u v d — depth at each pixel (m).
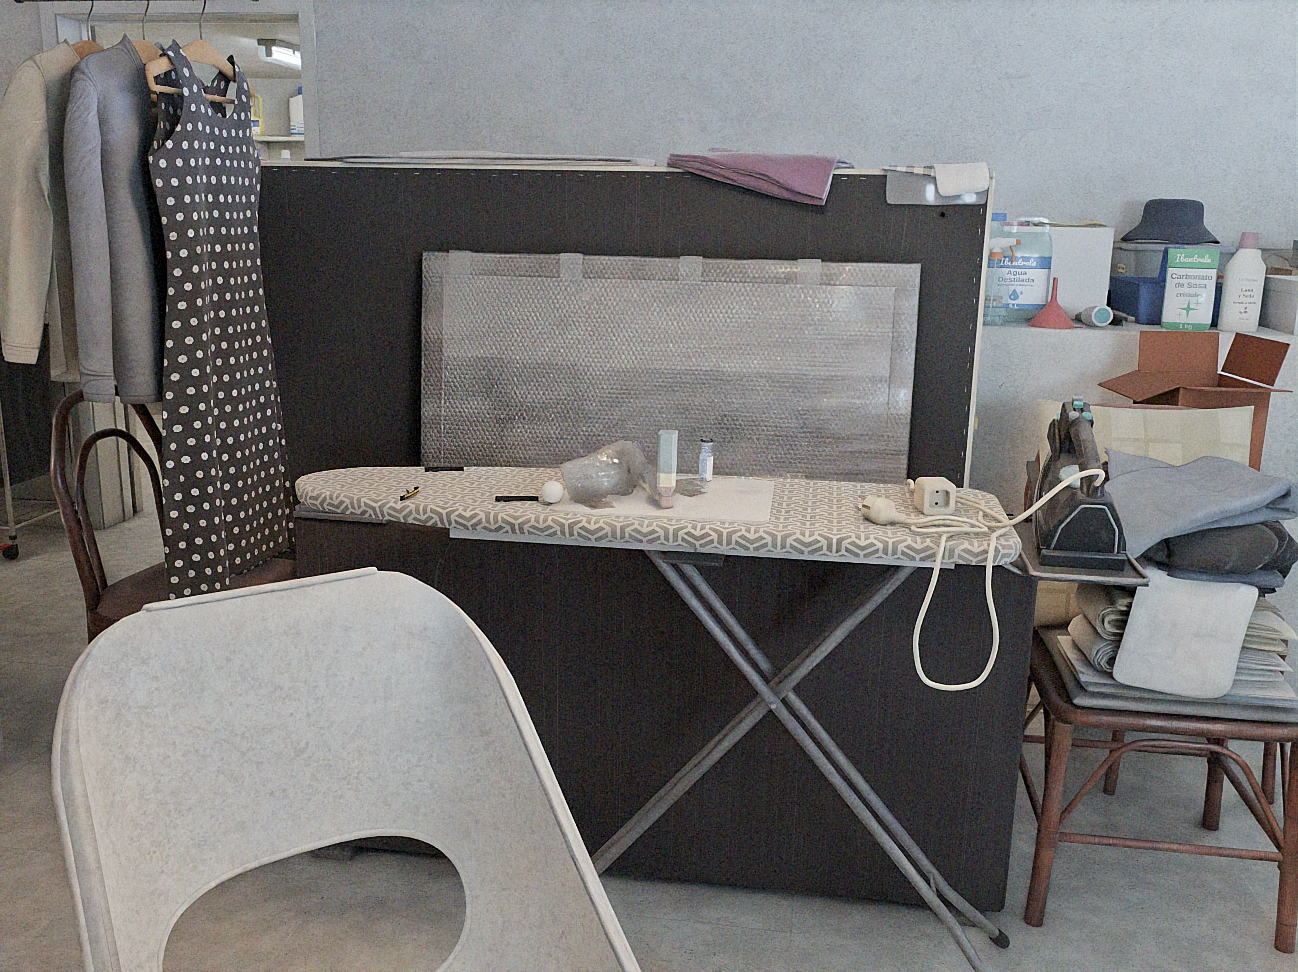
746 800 2.246
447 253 2.639
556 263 2.559
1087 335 3.001
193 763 1.147
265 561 2.600
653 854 2.305
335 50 4.191
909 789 2.189
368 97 4.212
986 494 1.974
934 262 2.480
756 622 2.159
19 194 2.160
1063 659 2.291
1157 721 2.109
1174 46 3.772
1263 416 2.592
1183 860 2.470
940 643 2.116
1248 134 3.797
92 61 2.142
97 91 2.134
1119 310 3.385
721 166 2.462
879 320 2.476
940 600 2.097
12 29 4.359
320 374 2.757
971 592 2.086
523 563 2.205
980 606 2.089
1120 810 2.673
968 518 1.816
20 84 2.139
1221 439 2.396
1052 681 2.269
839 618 1.944
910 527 1.758
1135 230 3.671
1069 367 3.026
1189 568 2.021
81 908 0.971
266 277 2.720
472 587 2.232
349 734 1.239
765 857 2.267
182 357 2.261
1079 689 2.149
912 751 2.171
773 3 3.929
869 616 2.124
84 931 0.962
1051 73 3.846
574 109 4.110
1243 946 2.182
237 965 2.073
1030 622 2.093
